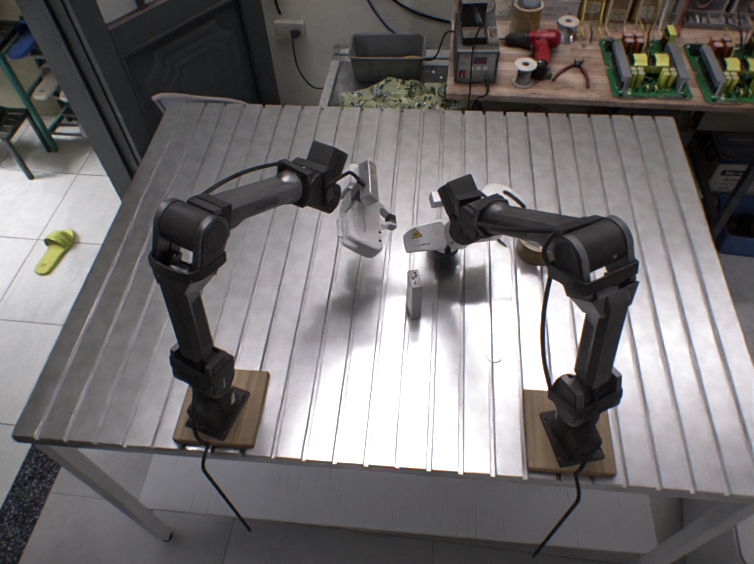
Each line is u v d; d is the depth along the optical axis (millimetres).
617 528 1517
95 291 1279
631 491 1015
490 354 1167
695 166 2395
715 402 1078
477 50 1704
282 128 1583
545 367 906
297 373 1144
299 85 2660
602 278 753
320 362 1170
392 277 1274
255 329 1207
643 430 1052
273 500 1590
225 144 1552
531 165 1473
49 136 2757
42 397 1132
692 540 1244
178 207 802
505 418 1074
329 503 1580
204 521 1786
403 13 2329
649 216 1351
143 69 1965
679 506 1763
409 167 1476
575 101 1735
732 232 2299
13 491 1856
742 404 1074
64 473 1889
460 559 1698
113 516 1804
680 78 1696
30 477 1881
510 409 1084
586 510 1546
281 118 1608
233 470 1642
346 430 1071
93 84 1911
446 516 1549
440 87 1959
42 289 2334
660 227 1340
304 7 2361
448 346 1167
